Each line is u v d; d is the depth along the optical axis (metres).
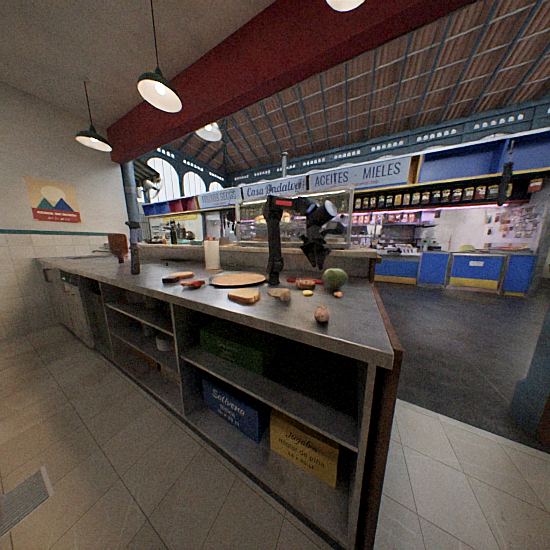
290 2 1.030
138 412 1.010
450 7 0.800
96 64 1.467
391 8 0.828
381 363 0.331
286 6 1.044
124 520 0.621
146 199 10.054
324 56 1.016
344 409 0.551
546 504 0.665
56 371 1.319
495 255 3.552
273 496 0.673
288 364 0.750
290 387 0.632
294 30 1.043
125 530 0.600
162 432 0.906
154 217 8.583
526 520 0.627
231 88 1.311
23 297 1.829
